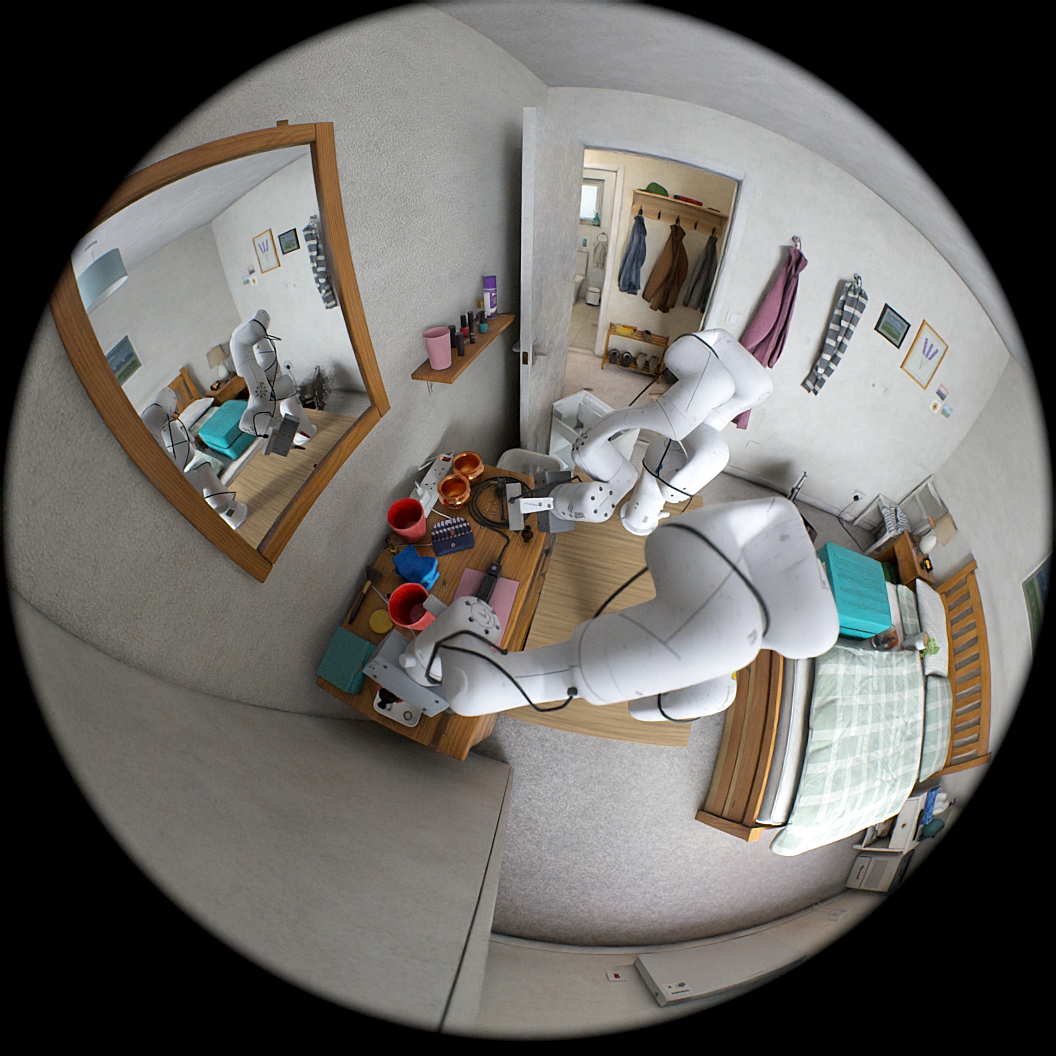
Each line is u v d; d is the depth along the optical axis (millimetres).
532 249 829
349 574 797
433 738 610
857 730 631
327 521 669
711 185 1348
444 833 340
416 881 180
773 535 251
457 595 819
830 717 702
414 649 398
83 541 116
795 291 1007
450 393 1088
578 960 400
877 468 1518
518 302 1399
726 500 2093
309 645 661
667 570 242
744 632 191
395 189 430
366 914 93
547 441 2120
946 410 793
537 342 1208
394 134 306
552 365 1627
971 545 674
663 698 400
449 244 720
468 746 609
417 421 942
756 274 1104
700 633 205
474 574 854
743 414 1648
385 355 692
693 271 2048
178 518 291
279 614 551
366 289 534
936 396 811
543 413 1748
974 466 656
